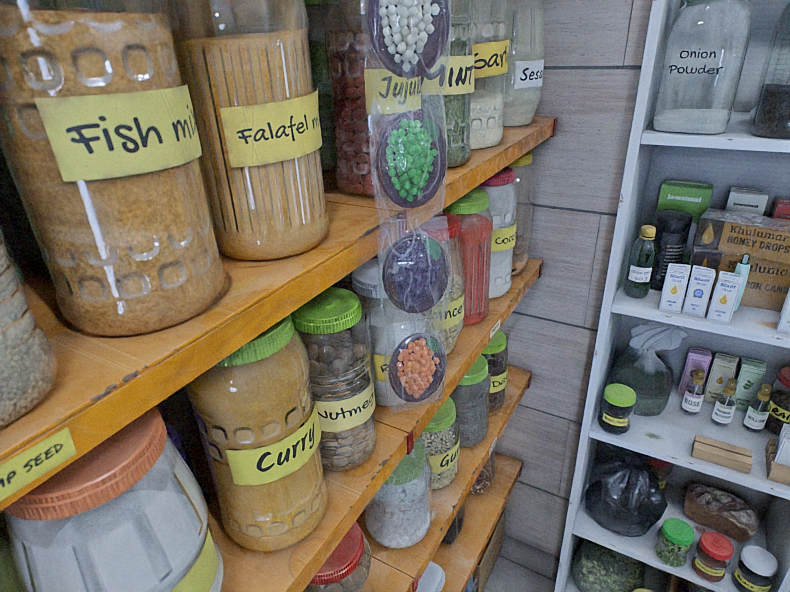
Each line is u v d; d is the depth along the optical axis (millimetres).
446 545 1460
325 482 741
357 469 760
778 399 1223
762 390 1188
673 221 1063
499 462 1725
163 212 385
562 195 1290
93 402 344
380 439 813
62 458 332
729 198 1103
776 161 1085
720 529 1374
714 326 1010
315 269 524
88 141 337
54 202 358
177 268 406
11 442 308
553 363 1508
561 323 1442
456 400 1217
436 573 1255
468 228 996
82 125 332
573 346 1451
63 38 314
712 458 1146
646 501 1338
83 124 332
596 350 1157
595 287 1347
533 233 1371
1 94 328
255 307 460
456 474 1215
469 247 1014
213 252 447
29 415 330
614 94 1140
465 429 1256
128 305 395
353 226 614
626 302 1101
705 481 1476
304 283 513
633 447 1217
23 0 534
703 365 1295
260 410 542
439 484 1163
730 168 1132
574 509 1385
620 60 1107
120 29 331
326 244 567
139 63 345
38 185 354
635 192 1053
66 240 371
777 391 1276
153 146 362
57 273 393
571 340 1447
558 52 1161
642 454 1331
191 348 406
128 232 374
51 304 468
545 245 1368
